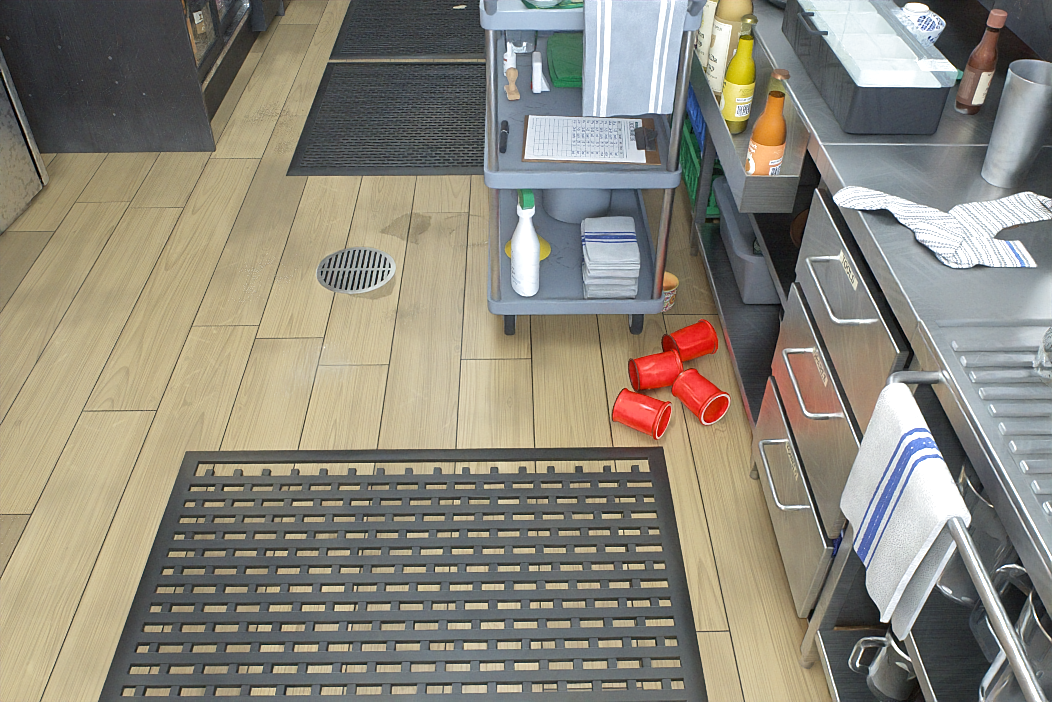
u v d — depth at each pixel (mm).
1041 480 913
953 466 1316
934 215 1287
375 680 1599
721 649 1667
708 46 1948
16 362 2243
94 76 2881
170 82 2903
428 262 2593
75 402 2138
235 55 3529
